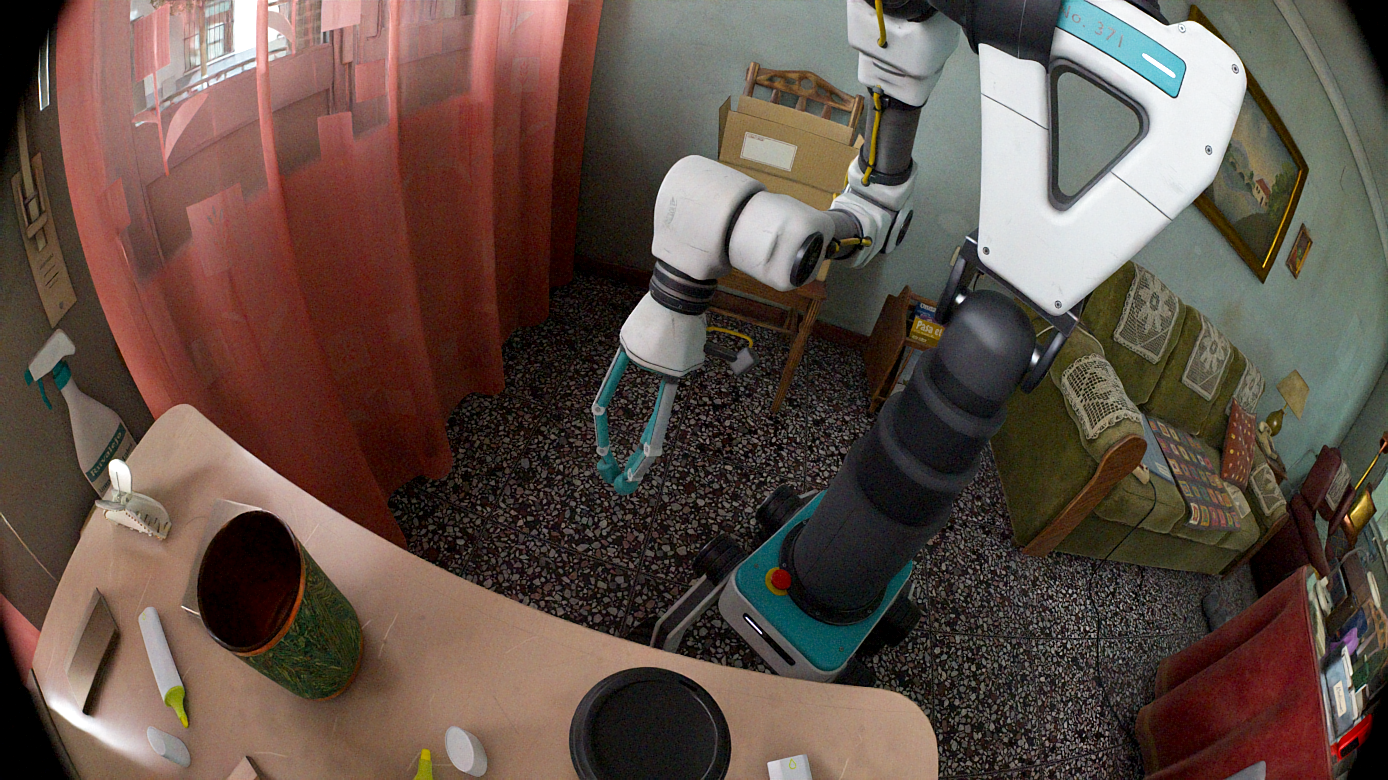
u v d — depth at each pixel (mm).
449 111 804
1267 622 493
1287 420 1412
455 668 231
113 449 230
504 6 825
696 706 162
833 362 1838
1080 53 211
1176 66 152
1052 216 296
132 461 201
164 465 221
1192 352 1165
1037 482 1208
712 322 1858
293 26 354
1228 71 115
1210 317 1347
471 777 186
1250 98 671
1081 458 1031
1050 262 312
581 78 1310
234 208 331
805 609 666
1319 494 899
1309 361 1116
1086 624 1123
